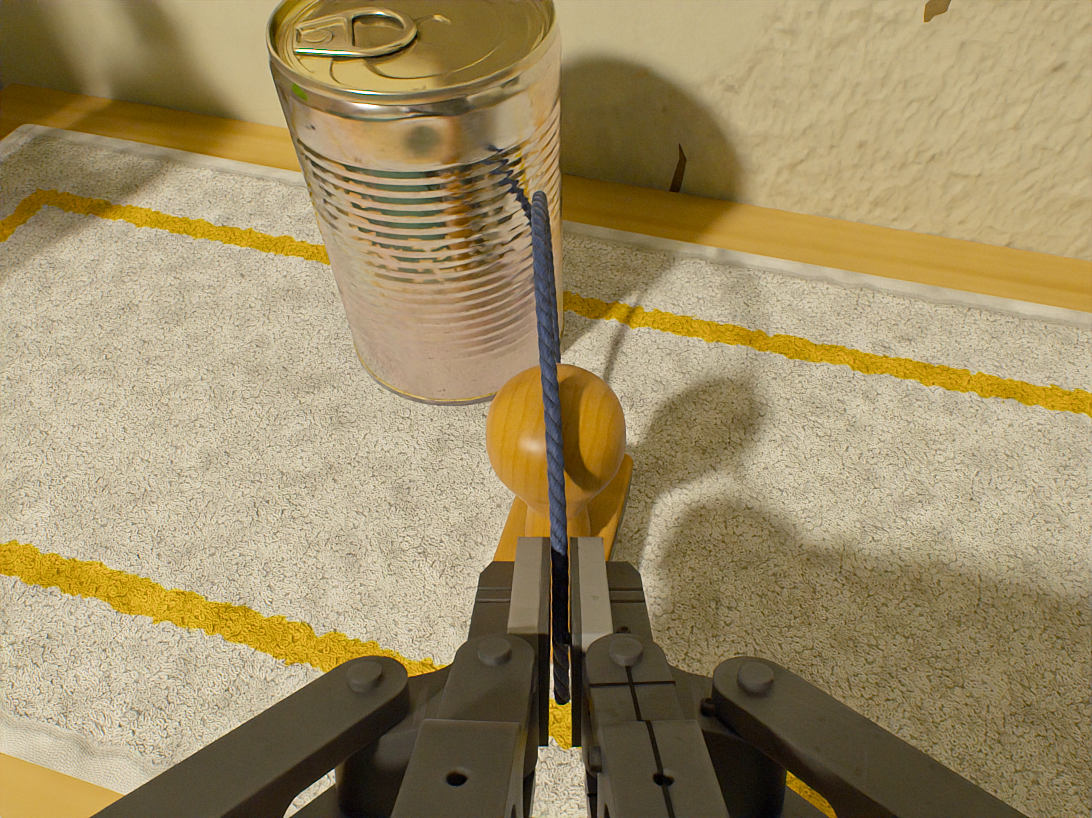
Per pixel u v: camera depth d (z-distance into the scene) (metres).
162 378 0.270
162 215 0.325
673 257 0.305
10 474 0.246
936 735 0.195
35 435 0.256
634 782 0.088
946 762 0.191
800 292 0.292
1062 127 0.273
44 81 0.393
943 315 0.284
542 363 0.160
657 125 0.316
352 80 0.185
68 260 0.308
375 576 0.223
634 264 0.303
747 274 0.298
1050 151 0.280
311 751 0.100
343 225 0.210
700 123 0.310
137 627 0.215
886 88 0.280
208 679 0.206
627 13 0.285
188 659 0.209
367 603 0.218
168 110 0.381
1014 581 0.220
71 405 0.263
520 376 0.173
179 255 0.309
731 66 0.289
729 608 0.216
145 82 0.375
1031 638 0.210
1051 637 0.210
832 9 0.265
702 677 0.122
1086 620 0.213
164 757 0.194
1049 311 0.284
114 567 0.226
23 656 0.210
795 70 0.284
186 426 0.257
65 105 0.385
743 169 0.320
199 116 0.378
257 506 0.238
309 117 0.186
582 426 0.163
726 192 0.331
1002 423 0.254
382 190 0.194
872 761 0.098
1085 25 0.248
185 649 0.211
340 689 0.112
